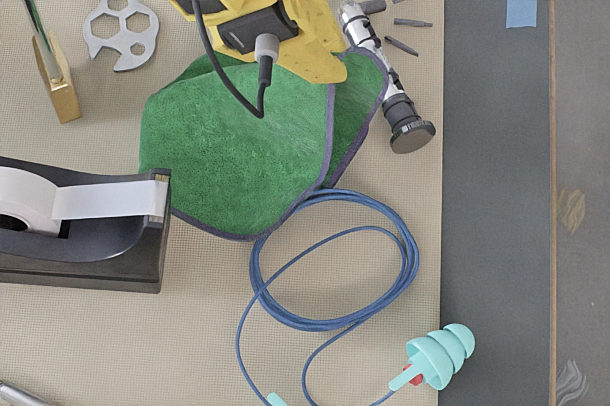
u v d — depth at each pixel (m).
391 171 0.797
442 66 0.828
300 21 0.640
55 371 0.748
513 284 0.768
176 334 0.757
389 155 0.802
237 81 0.770
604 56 1.881
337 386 0.743
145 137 0.796
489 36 0.838
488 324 0.758
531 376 0.745
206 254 0.776
